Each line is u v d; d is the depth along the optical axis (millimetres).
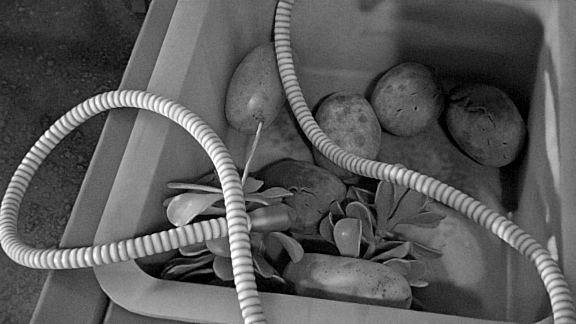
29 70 1970
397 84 751
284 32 746
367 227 662
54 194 1758
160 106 644
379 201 664
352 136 728
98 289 579
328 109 745
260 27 824
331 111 743
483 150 737
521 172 745
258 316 538
